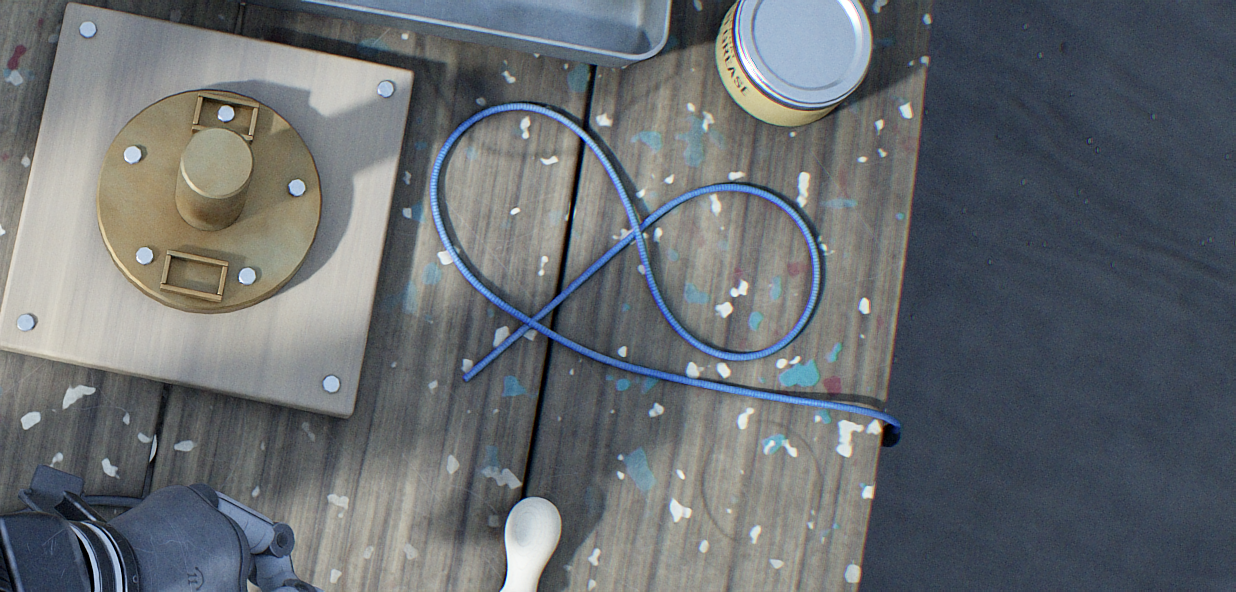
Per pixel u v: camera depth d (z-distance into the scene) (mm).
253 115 1243
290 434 1258
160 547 1028
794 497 1251
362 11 1252
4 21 1295
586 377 1263
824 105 1235
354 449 1257
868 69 1290
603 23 1290
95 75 1271
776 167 1281
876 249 1273
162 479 1255
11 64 1291
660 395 1261
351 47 1292
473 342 1266
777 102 1242
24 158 1283
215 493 1077
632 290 1270
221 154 1162
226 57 1273
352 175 1262
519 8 1291
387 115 1267
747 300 1269
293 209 1243
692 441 1257
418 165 1281
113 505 1248
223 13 1295
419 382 1263
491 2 1292
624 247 1274
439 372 1263
